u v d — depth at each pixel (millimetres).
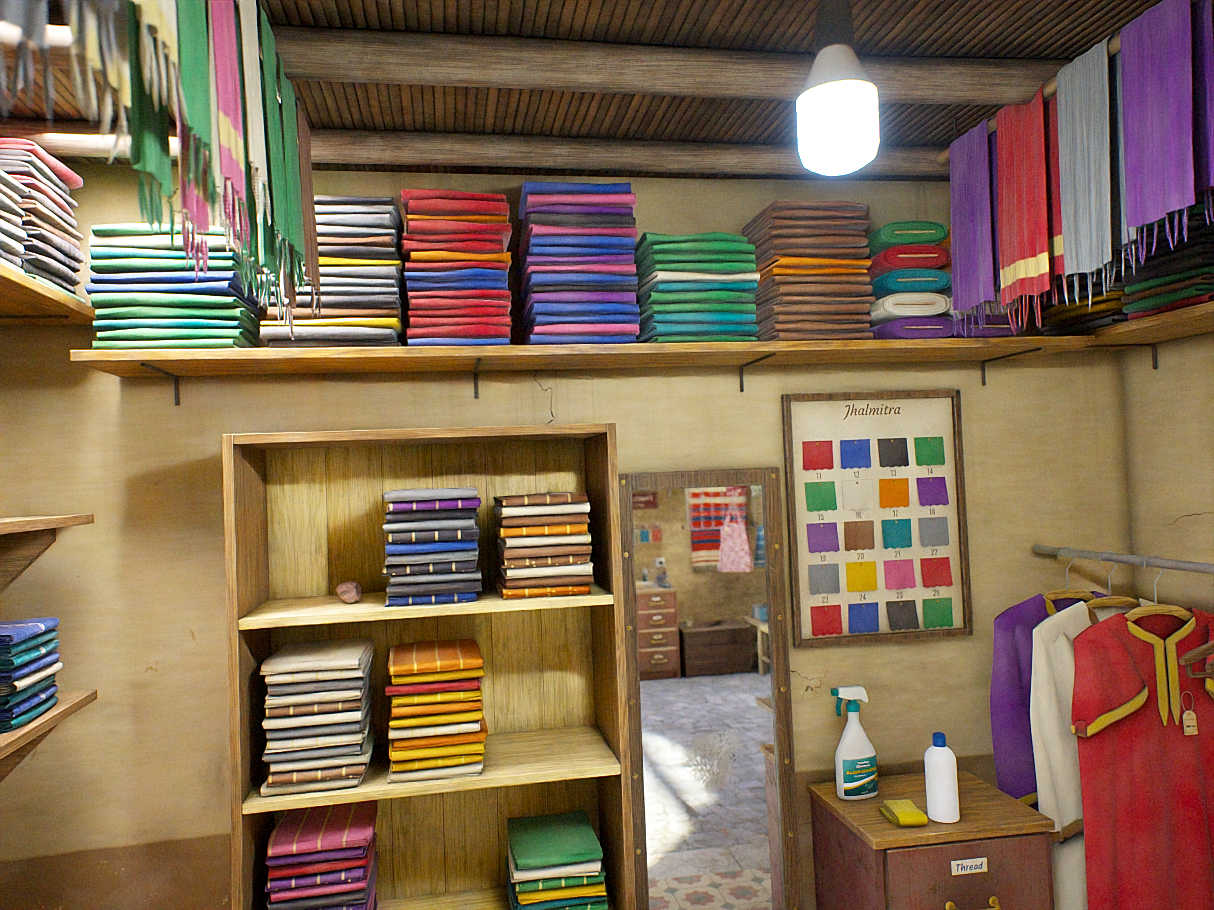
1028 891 2041
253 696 1925
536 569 1935
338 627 2151
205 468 2122
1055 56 1748
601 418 2291
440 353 1948
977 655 2449
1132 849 2033
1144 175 1469
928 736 2416
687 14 1520
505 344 1983
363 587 2164
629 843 1923
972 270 1934
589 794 2242
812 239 2124
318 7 1455
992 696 2309
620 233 2056
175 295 1873
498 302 1992
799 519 2366
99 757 2063
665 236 2068
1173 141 1413
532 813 2216
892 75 1671
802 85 1651
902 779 2356
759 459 2361
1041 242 1714
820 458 2380
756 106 1911
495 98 1817
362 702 1894
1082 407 2530
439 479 2204
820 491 2377
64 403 2075
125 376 2085
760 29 1582
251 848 1871
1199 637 2087
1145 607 2081
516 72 1546
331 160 1936
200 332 1876
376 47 1495
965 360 2454
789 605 2362
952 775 2066
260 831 1960
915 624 2407
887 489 2409
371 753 2082
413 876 2163
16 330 2064
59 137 1828
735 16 1533
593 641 2234
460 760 1896
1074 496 2516
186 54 877
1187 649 2080
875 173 2169
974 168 1931
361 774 1858
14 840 2029
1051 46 1705
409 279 1980
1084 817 2041
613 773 1926
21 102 1773
